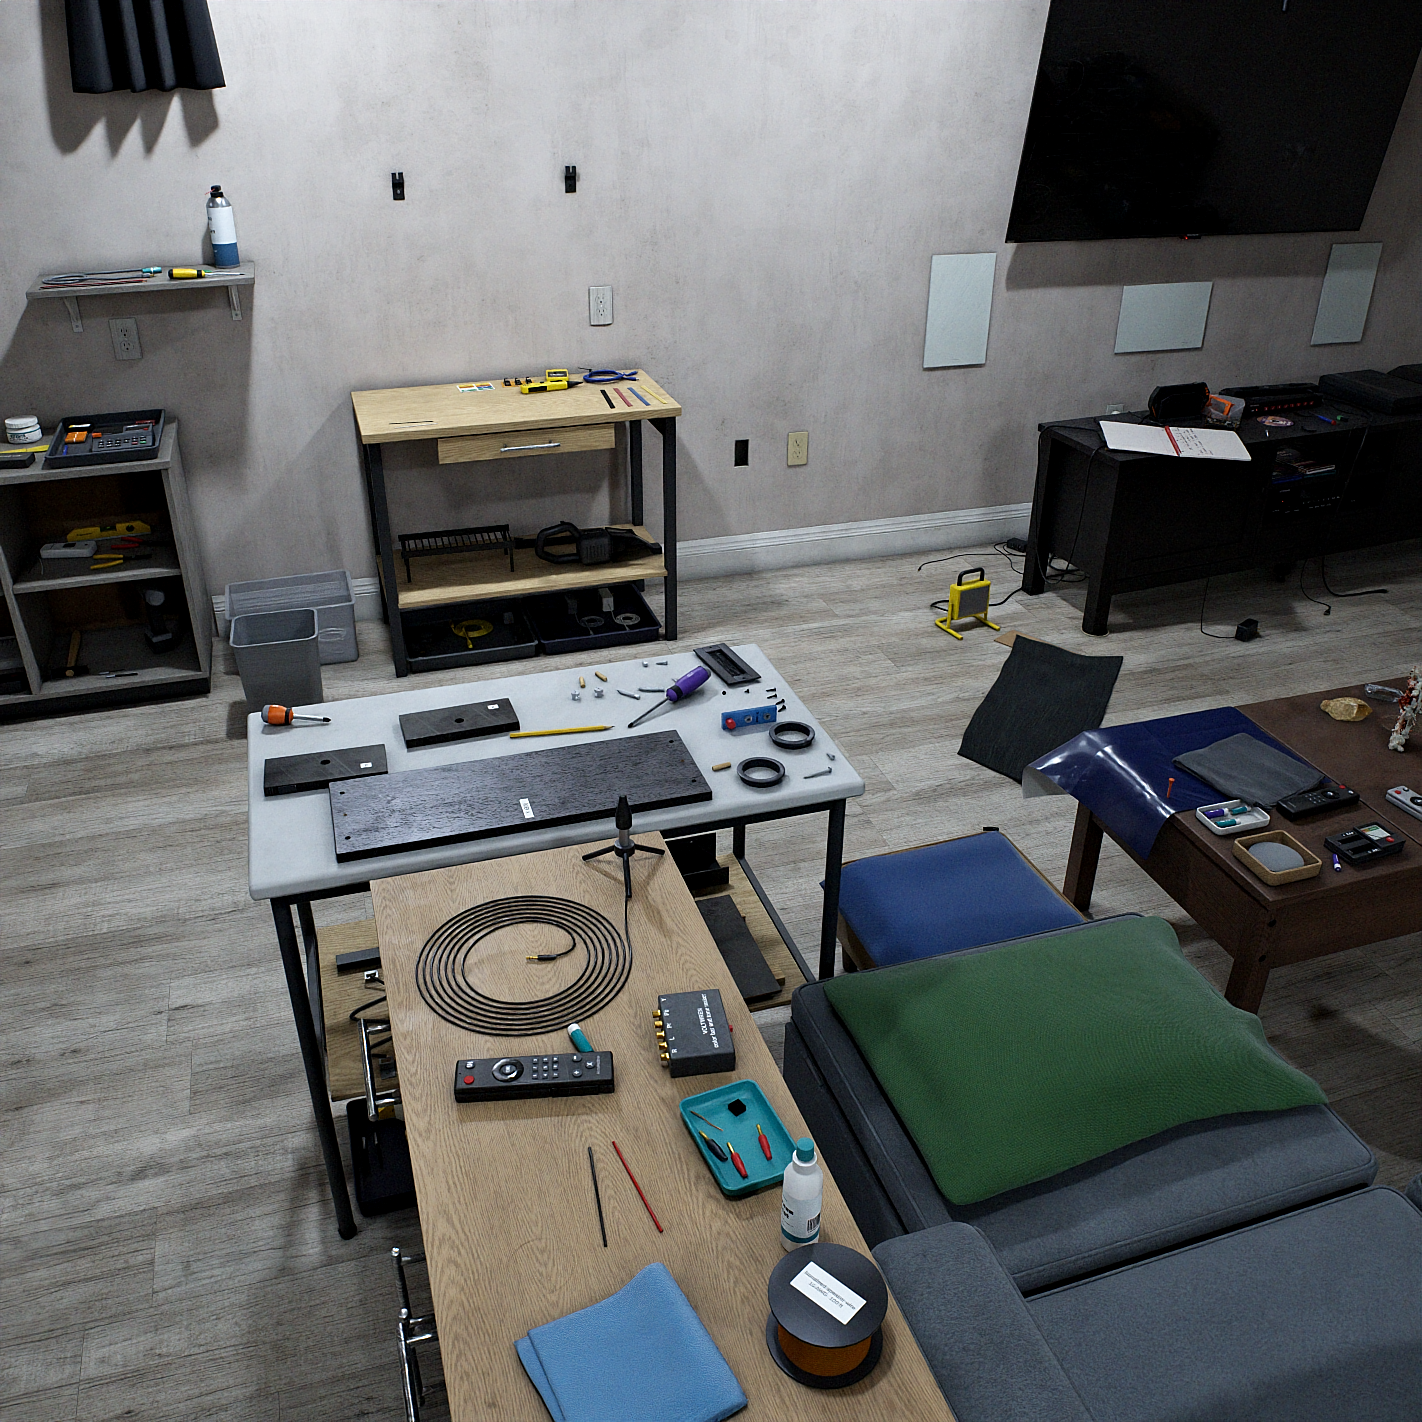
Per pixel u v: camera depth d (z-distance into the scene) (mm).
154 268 3405
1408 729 2609
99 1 3116
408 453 3959
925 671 3854
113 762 3375
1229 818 2381
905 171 4016
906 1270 1338
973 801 3233
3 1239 2062
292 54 3358
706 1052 1383
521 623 4111
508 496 4123
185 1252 2049
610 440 3649
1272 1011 2558
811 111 3841
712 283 3999
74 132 3286
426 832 1786
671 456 3740
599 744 1998
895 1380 1081
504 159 3644
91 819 3140
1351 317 4789
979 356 4392
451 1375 1082
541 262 3811
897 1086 1757
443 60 3476
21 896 2866
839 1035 1910
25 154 3275
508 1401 1062
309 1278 2011
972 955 1989
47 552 3553
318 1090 1912
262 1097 2347
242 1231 2087
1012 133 4063
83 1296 1973
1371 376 4471
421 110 3518
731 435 4260
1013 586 4414
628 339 4002
